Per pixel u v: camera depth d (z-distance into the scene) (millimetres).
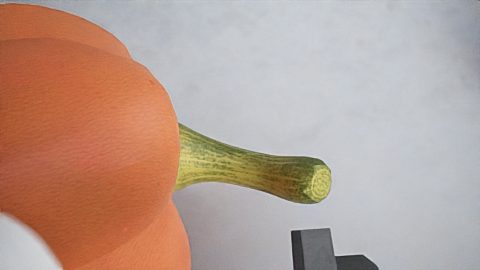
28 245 51
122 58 269
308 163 284
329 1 366
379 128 340
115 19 365
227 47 358
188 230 324
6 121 253
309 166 283
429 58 353
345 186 330
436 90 346
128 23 364
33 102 255
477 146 335
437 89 347
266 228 324
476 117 341
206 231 324
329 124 341
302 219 325
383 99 345
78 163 252
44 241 252
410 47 355
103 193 253
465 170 331
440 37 357
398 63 352
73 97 257
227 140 340
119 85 261
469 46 355
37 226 250
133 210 258
